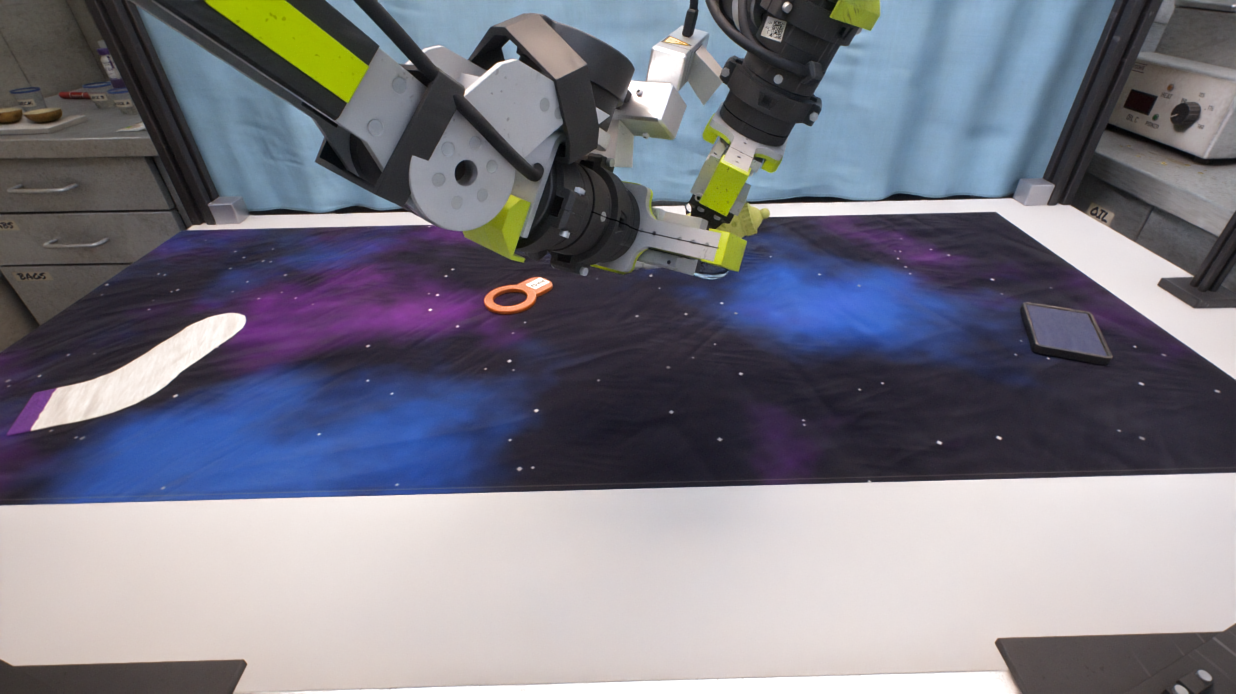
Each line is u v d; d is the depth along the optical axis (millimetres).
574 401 582
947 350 643
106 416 574
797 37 377
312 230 944
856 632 385
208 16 180
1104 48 865
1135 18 820
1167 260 896
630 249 395
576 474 502
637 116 352
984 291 748
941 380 600
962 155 981
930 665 366
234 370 634
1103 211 1014
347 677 366
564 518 465
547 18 289
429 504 478
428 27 849
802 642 380
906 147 988
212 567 433
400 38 214
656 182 1011
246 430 554
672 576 421
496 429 550
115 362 649
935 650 374
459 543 447
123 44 814
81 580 426
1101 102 894
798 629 387
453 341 673
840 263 819
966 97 925
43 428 561
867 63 904
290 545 448
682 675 364
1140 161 947
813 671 365
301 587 418
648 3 843
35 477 509
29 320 1514
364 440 540
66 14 1628
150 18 843
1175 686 290
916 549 436
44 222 1301
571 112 288
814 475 496
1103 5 868
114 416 574
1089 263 809
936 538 444
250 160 971
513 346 663
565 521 462
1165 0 1599
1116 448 517
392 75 228
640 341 667
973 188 1020
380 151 237
